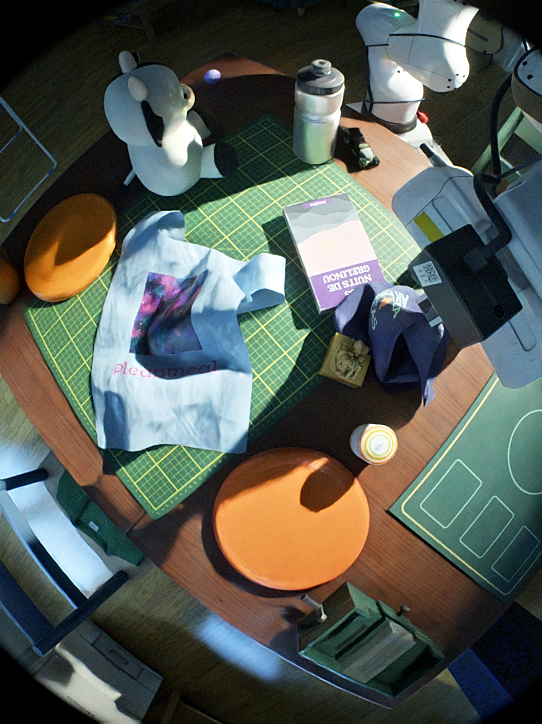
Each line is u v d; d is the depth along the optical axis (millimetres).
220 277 467
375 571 482
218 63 608
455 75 383
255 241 541
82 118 1438
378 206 551
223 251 539
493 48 1297
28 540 557
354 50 1504
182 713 984
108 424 501
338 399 515
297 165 561
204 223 545
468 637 460
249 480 482
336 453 506
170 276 523
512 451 502
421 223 276
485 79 1508
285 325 525
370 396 516
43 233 531
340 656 409
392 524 492
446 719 1033
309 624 438
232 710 1065
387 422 511
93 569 1157
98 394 499
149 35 1418
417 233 284
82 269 517
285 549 469
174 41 1530
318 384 515
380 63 476
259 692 1087
